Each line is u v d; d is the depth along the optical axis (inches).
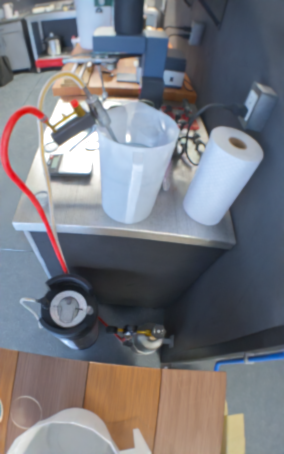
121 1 14.56
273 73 12.18
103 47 19.20
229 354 21.43
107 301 49.60
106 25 36.16
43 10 75.89
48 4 80.31
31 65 107.66
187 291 37.79
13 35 87.77
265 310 16.30
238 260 21.61
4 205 69.08
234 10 14.37
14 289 58.41
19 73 113.50
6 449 14.08
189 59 32.50
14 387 15.73
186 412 14.11
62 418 9.68
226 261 24.39
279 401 42.11
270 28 10.45
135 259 29.72
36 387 15.65
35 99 95.12
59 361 16.22
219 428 13.37
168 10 41.67
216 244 22.40
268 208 16.24
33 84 103.38
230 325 22.12
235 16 14.63
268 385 43.99
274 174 14.95
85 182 25.66
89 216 23.81
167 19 44.25
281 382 43.68
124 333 36.32
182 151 25.96
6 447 14.13
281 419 40.41
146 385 15.11
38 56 101.53
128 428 14.14
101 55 38.60
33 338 53.53
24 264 60.76
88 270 35.26
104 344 51.79
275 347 14.76
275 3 8.60
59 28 94.74
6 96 100.40
